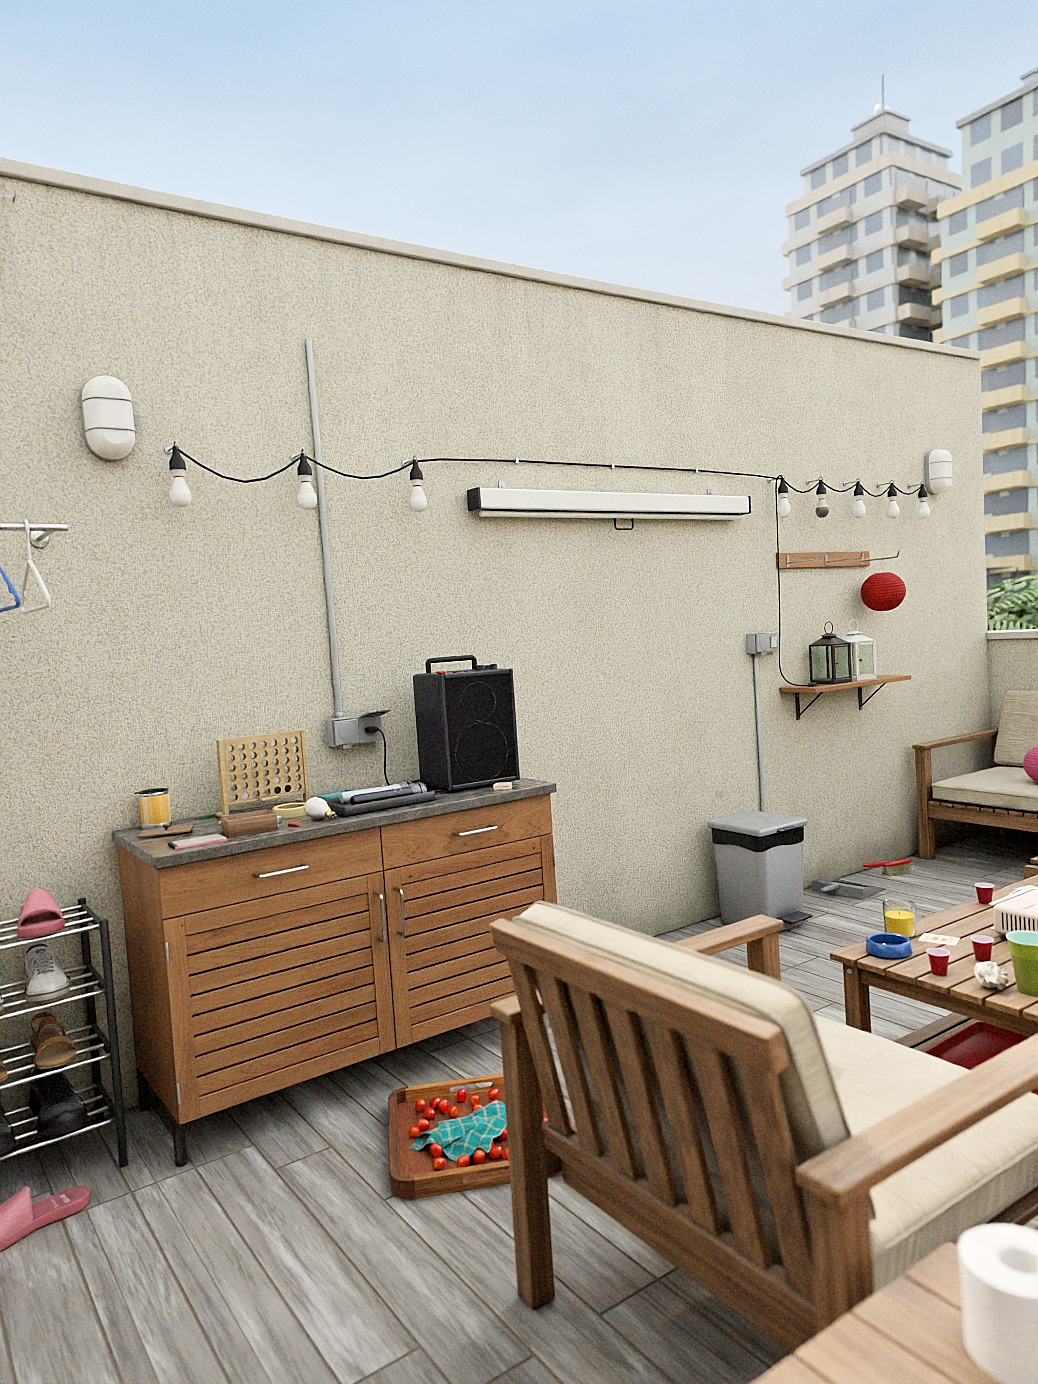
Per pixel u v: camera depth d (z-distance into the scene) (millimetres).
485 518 3426
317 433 3038
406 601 3250
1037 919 2396
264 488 2964
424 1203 2213
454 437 3348
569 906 3673
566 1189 2229
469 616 3395
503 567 3474
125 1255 2112
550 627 3600
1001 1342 1001
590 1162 1721
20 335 2584
